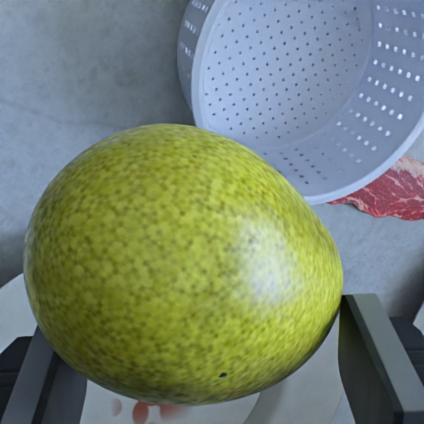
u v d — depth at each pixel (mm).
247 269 96
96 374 101
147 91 319
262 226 99
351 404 133
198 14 281
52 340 102
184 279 92
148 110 323
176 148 100
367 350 117
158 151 99
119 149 100
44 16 287
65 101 307
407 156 389
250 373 106
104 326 93
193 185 95
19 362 123
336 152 338
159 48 311
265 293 98
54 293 96
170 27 308
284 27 322
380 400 110
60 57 297
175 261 91
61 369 118
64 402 120
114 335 93
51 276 95
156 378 98
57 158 319
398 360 113
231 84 326
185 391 102
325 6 324
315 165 335
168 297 91
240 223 96
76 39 296
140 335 93
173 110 328
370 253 421
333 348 420
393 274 437
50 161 318
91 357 98
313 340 120
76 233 92
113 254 91
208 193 95
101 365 98
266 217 100
